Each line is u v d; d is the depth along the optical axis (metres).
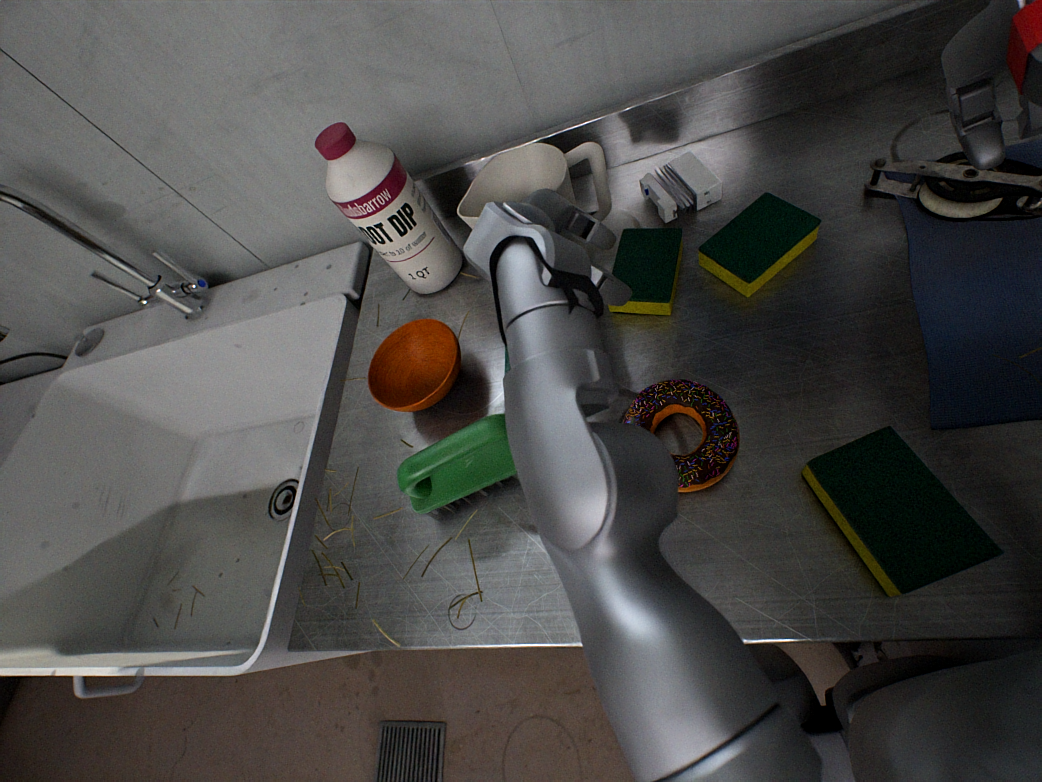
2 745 1.620
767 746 0.158
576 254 0.290
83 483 0.922
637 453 0.229
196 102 0.590
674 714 0.167
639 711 0.175
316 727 1.287
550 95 0.591
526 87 0.582
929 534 0.316
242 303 0.817
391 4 0.503
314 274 0.784
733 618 0.356
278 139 0.635
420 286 0.639
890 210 0.478
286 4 0.501
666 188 0.579
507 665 1.200
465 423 0.529
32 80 0.562
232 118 0.609
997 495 0.338
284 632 0.506
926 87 0.538
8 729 1.645
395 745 1.194
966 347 0.391
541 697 1.139
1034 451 0.343
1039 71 0.253
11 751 1.595
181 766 1.364
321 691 1.331
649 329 0.507
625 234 0.541
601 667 0.193
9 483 0.826
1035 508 0.327
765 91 0.568
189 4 0.499
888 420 0.385
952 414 0.371
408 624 0.439
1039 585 0.308
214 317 0.826
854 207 0.494
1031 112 0.325
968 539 0.308
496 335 0.578
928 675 0.299
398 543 0.484
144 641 0.911
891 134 0.523
